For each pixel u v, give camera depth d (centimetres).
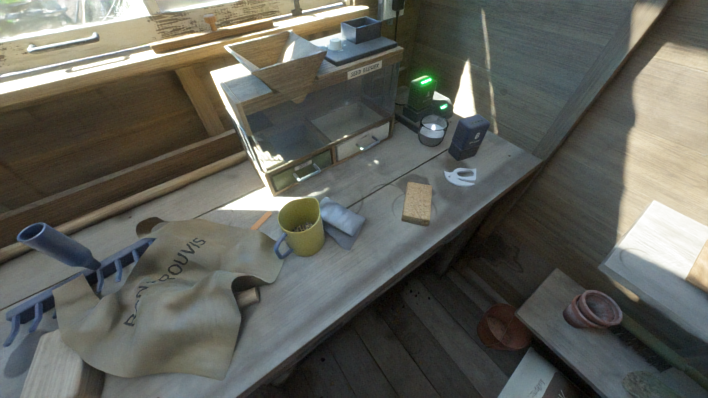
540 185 83.5
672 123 54.0
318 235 51.4
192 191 67.8
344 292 49.3
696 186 55.3
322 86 54.0
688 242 51.3
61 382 36.1
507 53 73.8
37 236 39.9
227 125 79.6
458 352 113.4
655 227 53.8
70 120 57.5
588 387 100.8
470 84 87.5
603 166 67.3
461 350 113.8
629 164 62.8
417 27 94.5
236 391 39.6
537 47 67.3
